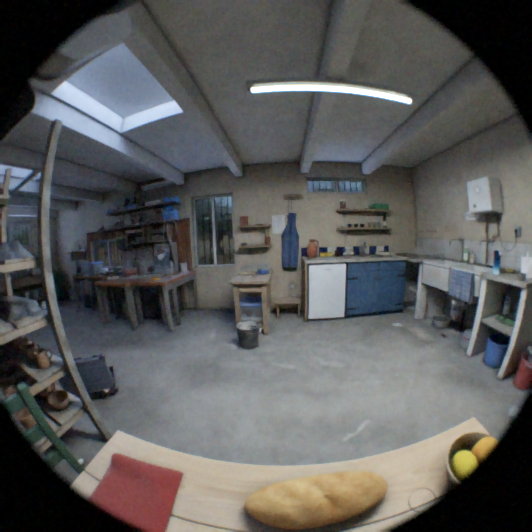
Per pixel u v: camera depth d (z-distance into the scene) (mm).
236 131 2099
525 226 885
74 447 567
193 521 145
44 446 326
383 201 3120
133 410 1097
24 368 507
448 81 764
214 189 3367
